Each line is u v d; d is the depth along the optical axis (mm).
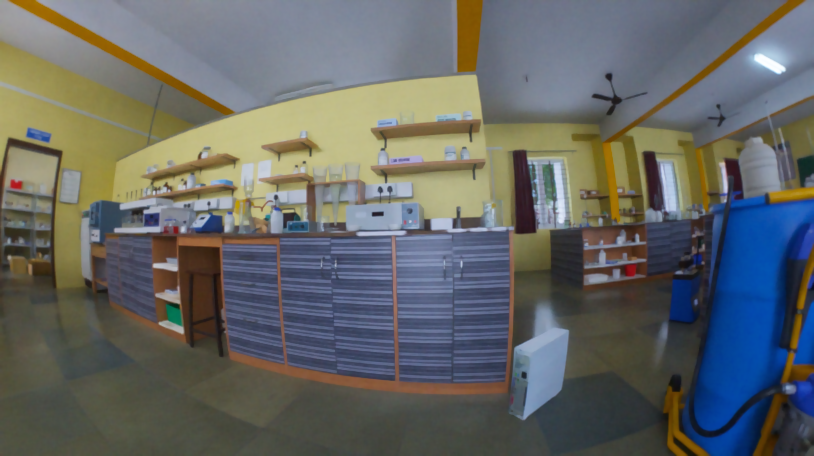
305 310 1429
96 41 1340
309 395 1216
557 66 3518
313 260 1443
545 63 3494
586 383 1074
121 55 1772
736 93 2241
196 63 2921
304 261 1454
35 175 2500
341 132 2226
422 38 3176
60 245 1982
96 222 2199
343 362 1360
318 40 3105
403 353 1302
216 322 1566
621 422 671
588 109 4808
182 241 1691
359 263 1390
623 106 4278
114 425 490
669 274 2837
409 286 1328
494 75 4003
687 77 2222
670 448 349
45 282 1788
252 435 810
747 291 277
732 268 353
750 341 226
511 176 5861
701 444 244
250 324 1499
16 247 1890
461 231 1283
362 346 1347
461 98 2047
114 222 2468
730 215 383
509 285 1231
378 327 1340
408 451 807
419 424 989
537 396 964
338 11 2609
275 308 1469
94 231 2268
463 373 1231
